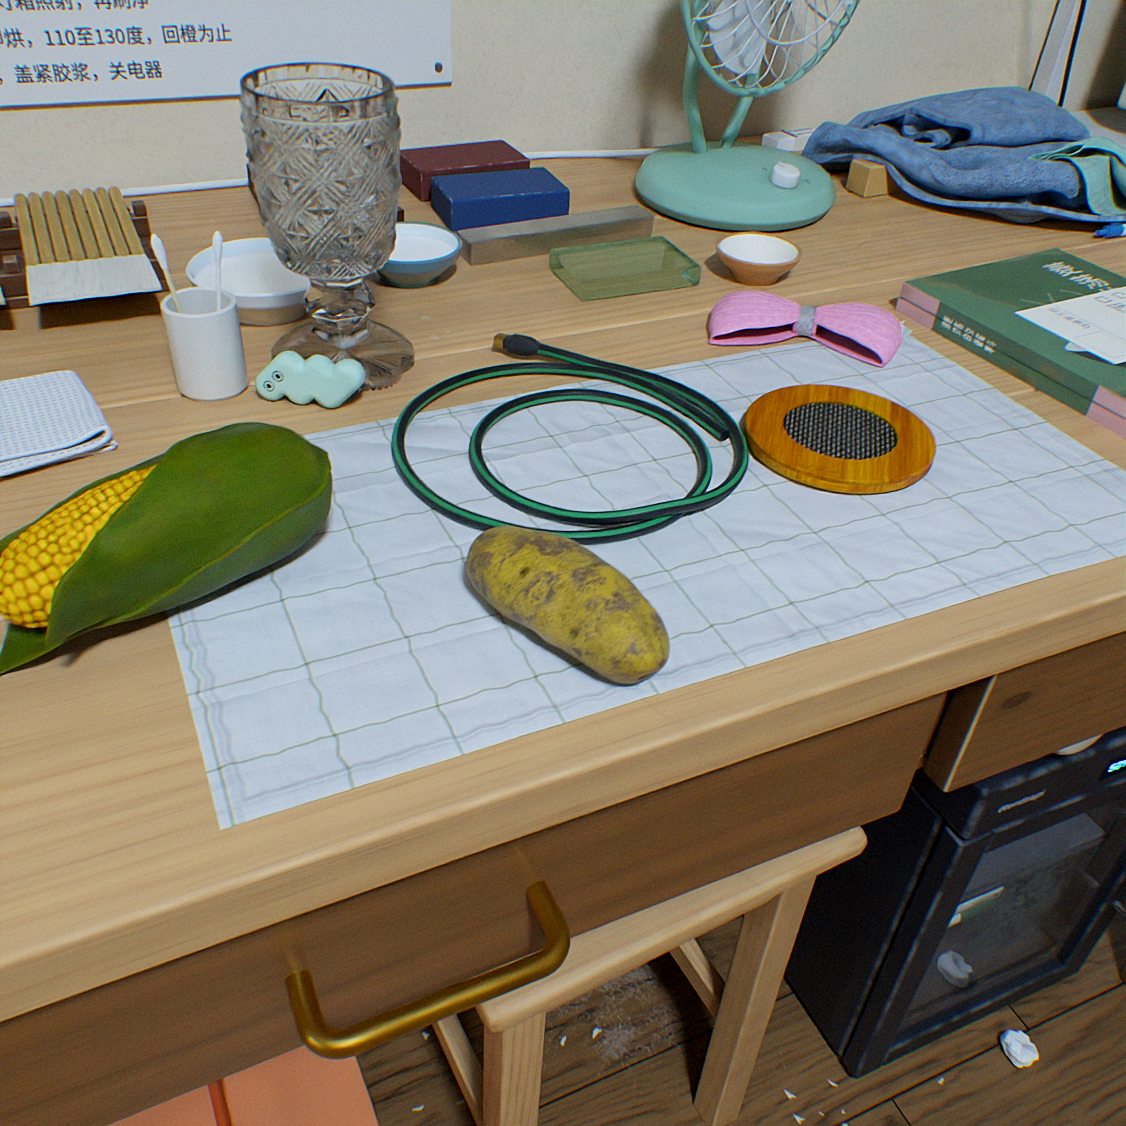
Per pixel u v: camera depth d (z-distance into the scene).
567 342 0.643
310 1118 0.882
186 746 0.376
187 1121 0.876
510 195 0.773
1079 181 0.827
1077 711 0.558
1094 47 1.123
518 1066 0.708
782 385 0.610
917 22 1.012
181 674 0.404
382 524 0.484
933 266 0.765
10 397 0.540
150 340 0.618
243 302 0.610
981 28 1.047
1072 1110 1.041
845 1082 1.048
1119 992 1.142
